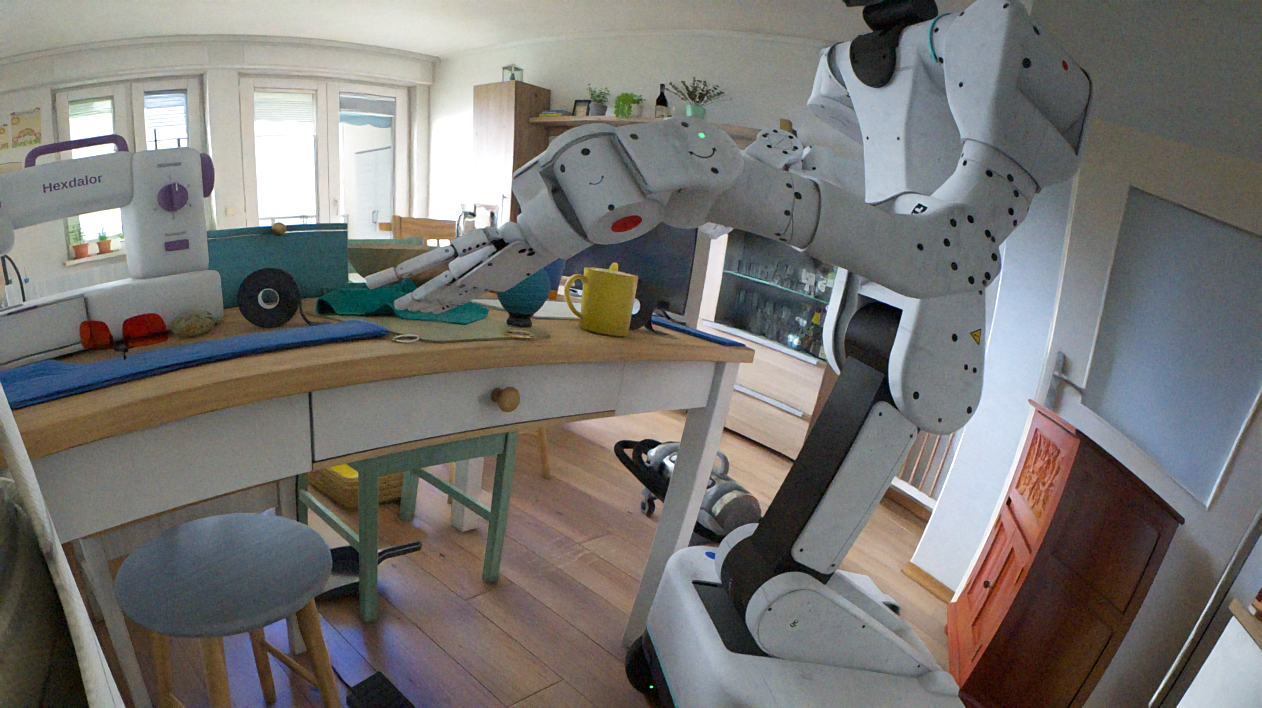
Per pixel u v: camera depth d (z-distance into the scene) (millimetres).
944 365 428
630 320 740
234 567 822
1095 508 623
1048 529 767
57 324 638
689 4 1290
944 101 191
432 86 3400
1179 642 647
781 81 1478
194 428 553
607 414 841
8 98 2208
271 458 619
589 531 1837
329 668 967
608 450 2418
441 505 1951
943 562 1609
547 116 2730
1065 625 809
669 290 2723
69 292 687
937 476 1979
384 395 636
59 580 95
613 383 802
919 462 2048
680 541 1163
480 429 740
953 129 217
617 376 796
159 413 489
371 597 1426
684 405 924
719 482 1594
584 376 765
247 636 1441
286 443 617
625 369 798
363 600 1434
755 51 1439
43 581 116
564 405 782
